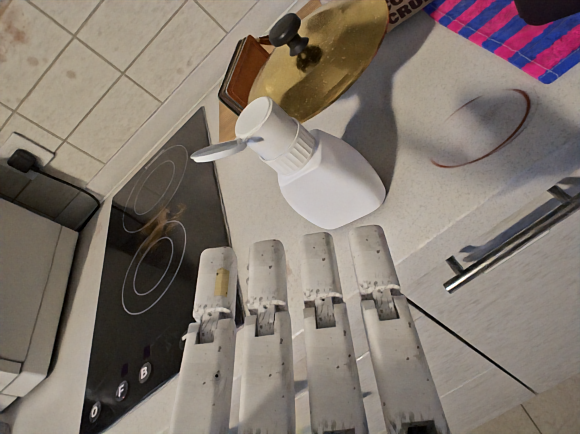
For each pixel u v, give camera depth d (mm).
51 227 842
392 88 445
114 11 703
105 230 816
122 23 718
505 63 359
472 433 963
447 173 342
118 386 497
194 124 767
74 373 601
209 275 148
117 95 796
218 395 114
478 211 314
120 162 871
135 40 741
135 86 794
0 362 600
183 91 807
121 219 771
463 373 638
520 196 315
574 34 323
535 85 328
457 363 605
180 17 735
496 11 393
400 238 340
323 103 358
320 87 364
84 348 620
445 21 436
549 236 440
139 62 767
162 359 465
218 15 750
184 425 108
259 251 152
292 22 378
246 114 312
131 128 847
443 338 537
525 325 579
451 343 554
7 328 638
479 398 739
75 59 736
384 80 461
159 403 439
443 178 342
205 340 132
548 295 535
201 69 788
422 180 355
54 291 748
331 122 489
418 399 103
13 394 642
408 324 120
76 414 540
